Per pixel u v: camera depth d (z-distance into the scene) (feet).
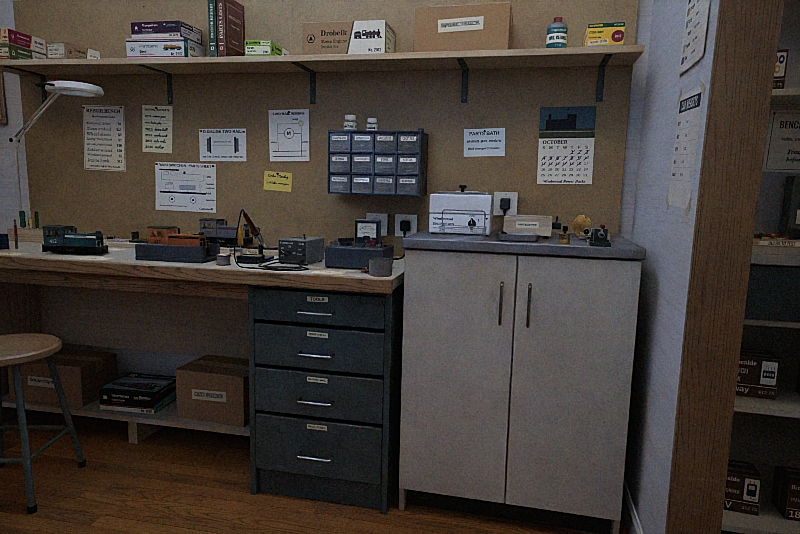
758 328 6.505
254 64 6.860
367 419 5.941
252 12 7.290
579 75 6.541
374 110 7.118
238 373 7.221
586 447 5.550
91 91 6.884
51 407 7.692
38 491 6.395
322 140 7.320
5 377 8.089
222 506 6.149
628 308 5.284
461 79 6.834
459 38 6.202
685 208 4.495
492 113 6.809
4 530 5.701
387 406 5.878
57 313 8.536
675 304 4.652
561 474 5.642
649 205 5.863
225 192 7.722
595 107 6.548
